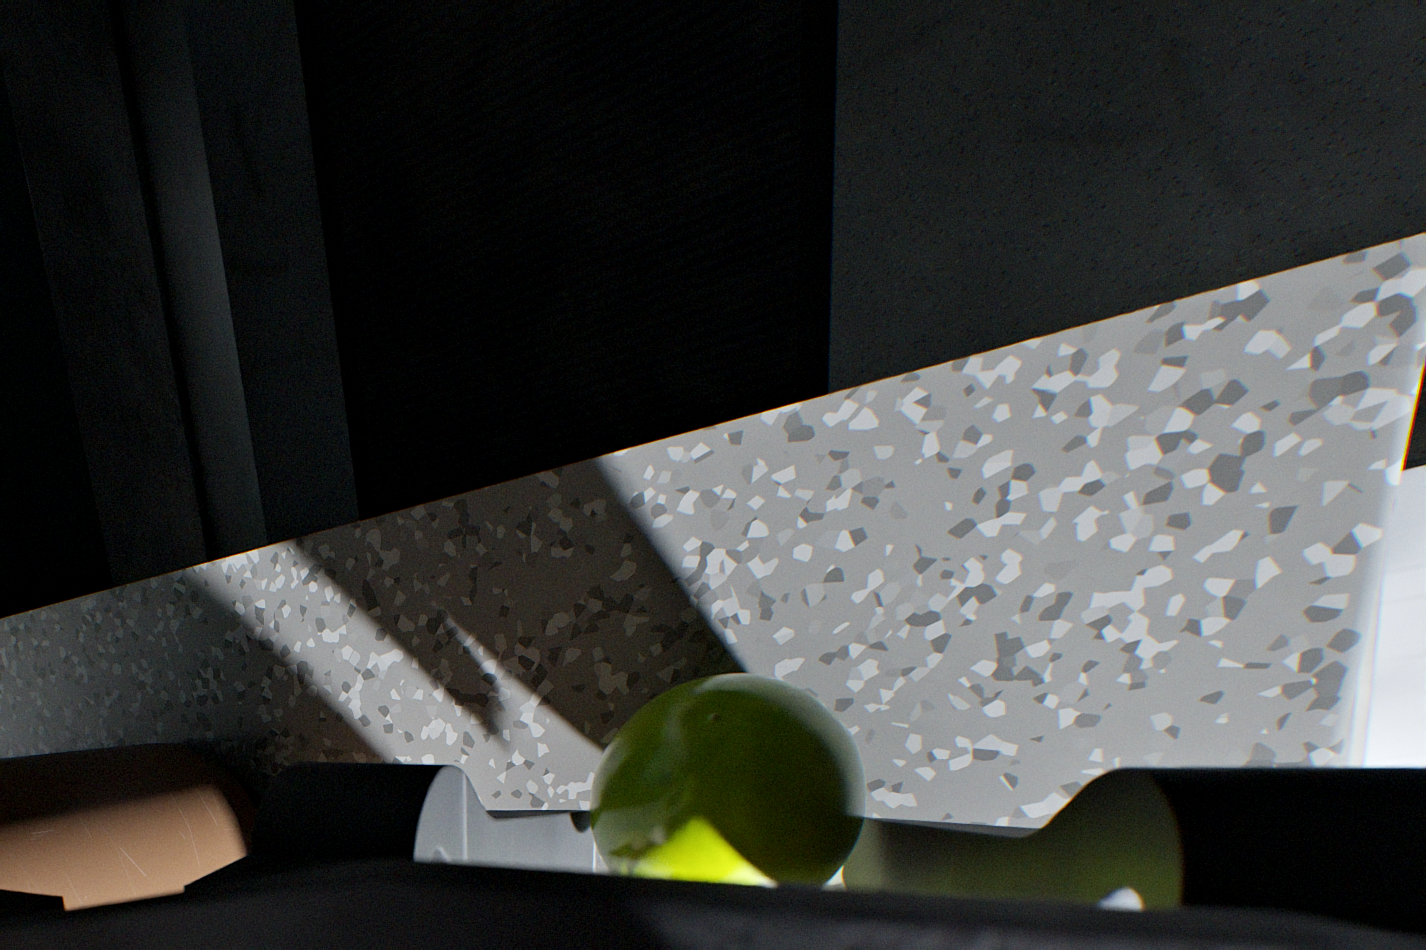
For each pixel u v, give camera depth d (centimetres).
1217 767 5.2
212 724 17.8
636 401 86.0
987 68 66.8
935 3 67.0
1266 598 9.4
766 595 11.9
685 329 82.0
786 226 75.6
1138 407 9.4
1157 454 9.5
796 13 70.9
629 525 12.5
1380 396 8.5
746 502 11.6
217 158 100.5
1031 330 70.3
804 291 76.6
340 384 101.8
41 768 13.4
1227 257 63.7
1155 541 9.7
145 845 13.6
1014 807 11.2
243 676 17.0
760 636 12.1
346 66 89.7
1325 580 9.1
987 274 70.5
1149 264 65.8
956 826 8.9
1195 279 64.8
